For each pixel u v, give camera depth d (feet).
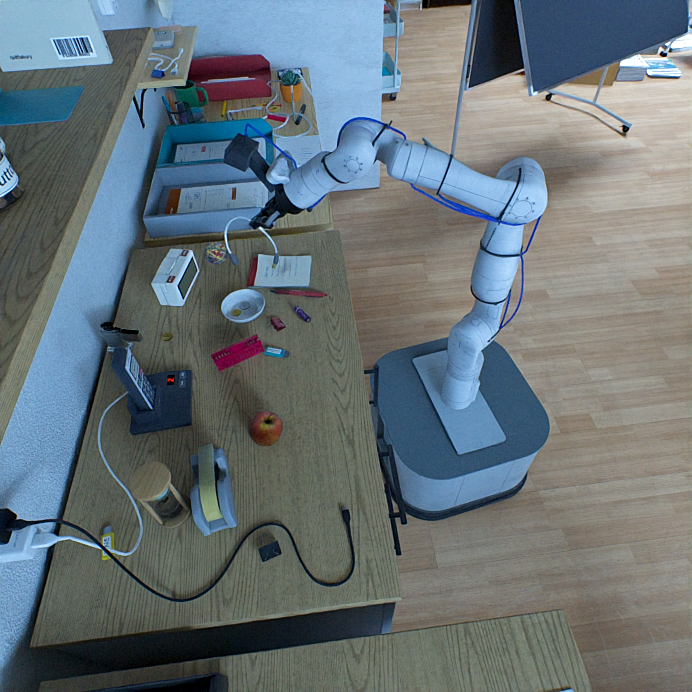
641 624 4.383
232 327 3.560
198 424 3.042
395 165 2.854
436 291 7.194
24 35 2.439
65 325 3.049
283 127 5.639
